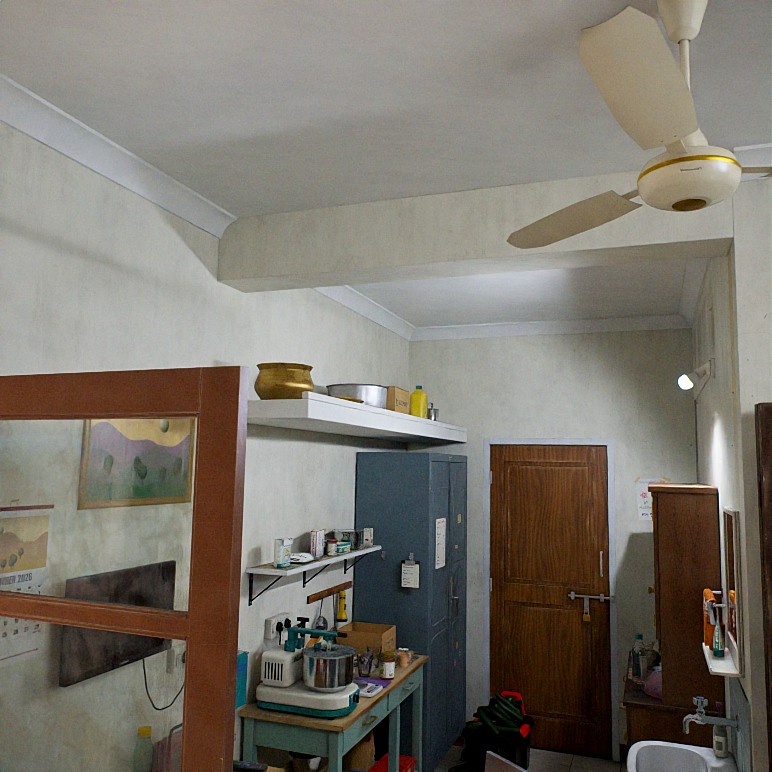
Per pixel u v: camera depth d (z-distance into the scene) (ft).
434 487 14.060
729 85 6.279
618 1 5.179
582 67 6.036
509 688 15.993
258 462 10.802
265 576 10.922
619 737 15.058
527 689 15.858
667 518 10.297
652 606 15.124
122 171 7.993
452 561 15.197
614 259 8.519
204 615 4.840
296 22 5.495
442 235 8.789
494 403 16.785
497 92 6.465
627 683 11.043
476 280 12.953
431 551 13.775
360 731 10.296
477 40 5.685
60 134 7.142
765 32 5.512
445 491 14.802
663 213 7.915
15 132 6.756
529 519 16.261
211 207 9.364
